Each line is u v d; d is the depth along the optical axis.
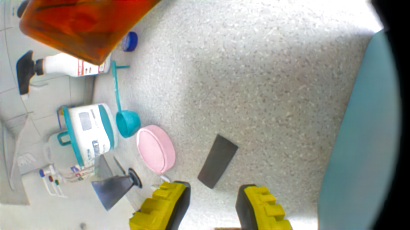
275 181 0.103
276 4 0.066
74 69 0.218
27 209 0.392
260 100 0.102
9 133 0.256
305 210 0.078
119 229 0.739
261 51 0.090
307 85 0.071
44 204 0.515
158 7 0.146
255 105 0.106
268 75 0.092
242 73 0.107
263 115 0.103
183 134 0.173
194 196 0.189
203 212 0.185
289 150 0.091
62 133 0.248
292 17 0.062
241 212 0.068
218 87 0.126
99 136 0.287
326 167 0.065
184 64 0.145
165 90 0.175
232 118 0.124
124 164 0.362
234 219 0.146
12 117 0.248
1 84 0.150
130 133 0.217
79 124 0.255
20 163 0.418
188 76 0.146
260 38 0.087
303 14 0.054
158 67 0.174
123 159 0.355
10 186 0.156
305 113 0.077
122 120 0.248
